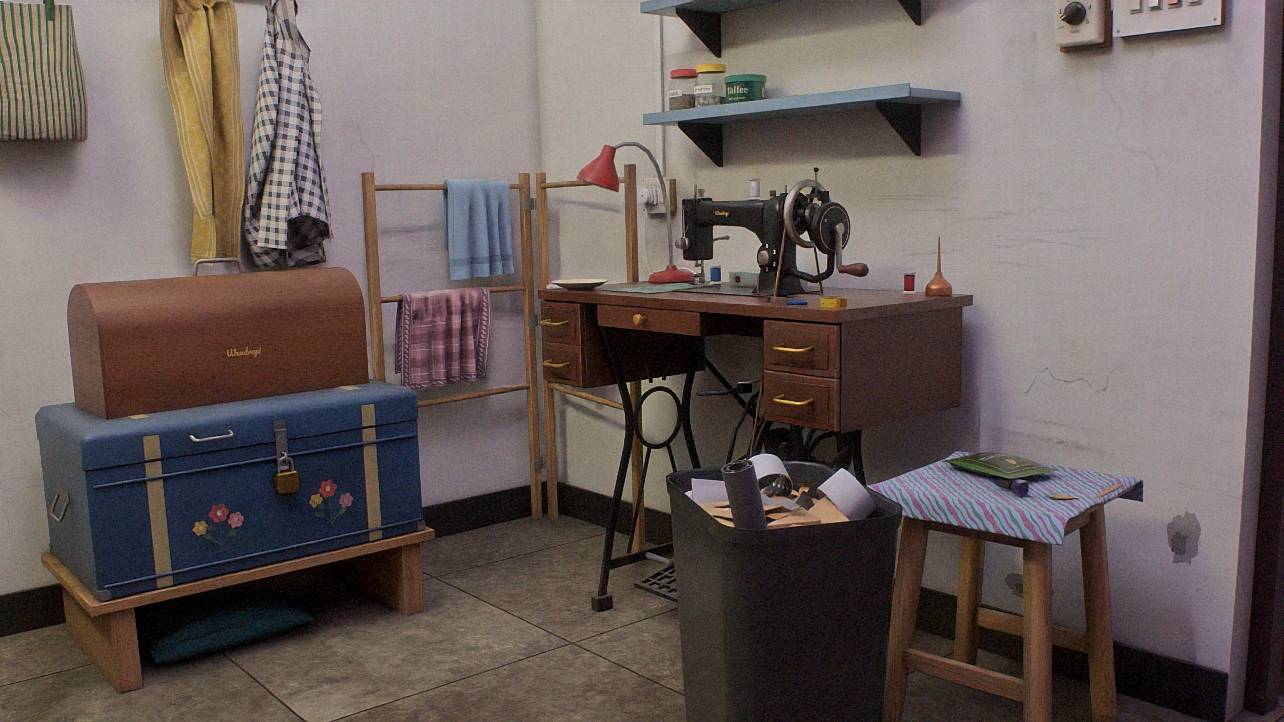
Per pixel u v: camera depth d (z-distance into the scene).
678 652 2.381
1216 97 1.859
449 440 3.273
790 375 2.065
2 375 2.481
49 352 2.543
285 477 2.364
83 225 2.564
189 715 2.111
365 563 2.767
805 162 2.584
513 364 3.394
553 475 3.409
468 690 2.211
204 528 2.291
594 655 2.375
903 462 2.466
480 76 3.219
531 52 3.324
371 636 2.506
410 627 2.557
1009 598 2.293
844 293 2.331
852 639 1.625
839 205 2.231
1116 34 1.956
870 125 2.429
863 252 2.485
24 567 2.549
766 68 2.642
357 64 2.969
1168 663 2.027
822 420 2.014
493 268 3.219
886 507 1.692
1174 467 1.992
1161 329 1.982
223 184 2.722
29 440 2.532
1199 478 1.958
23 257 2.486
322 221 2.818
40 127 2.389
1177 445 1.983
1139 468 2.044
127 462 2.175
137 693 2.211
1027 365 2.201
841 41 2.462
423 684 2.243
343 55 2.941
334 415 2.455
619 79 3.061
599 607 2.629
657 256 3.024
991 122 2.199
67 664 2.360
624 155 3.082
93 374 2.261
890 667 1.962
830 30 2.482
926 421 2.405
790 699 1.618
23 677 2.291
